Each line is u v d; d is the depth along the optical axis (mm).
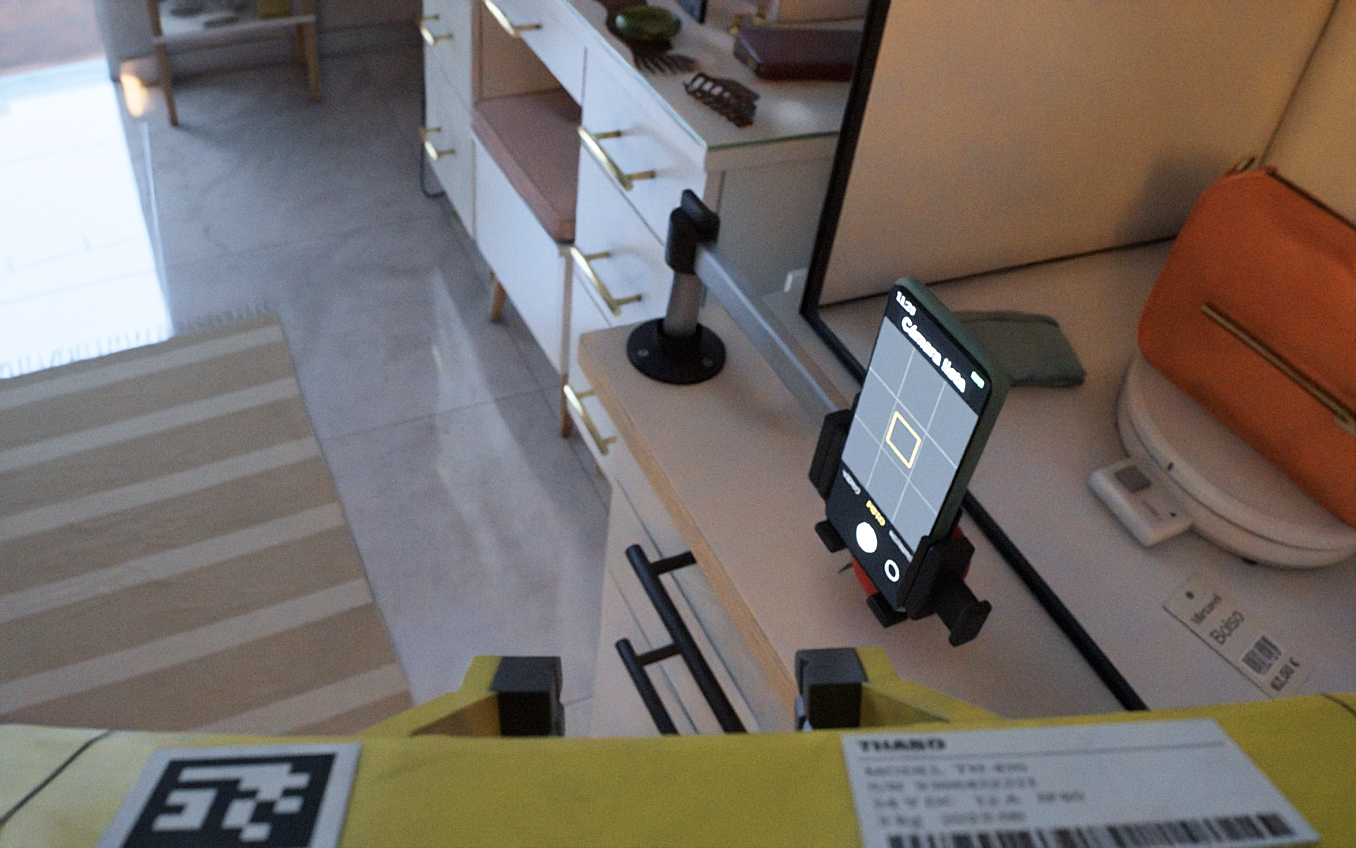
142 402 1670
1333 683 540
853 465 482
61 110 2380
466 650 1413
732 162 978
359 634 1403
